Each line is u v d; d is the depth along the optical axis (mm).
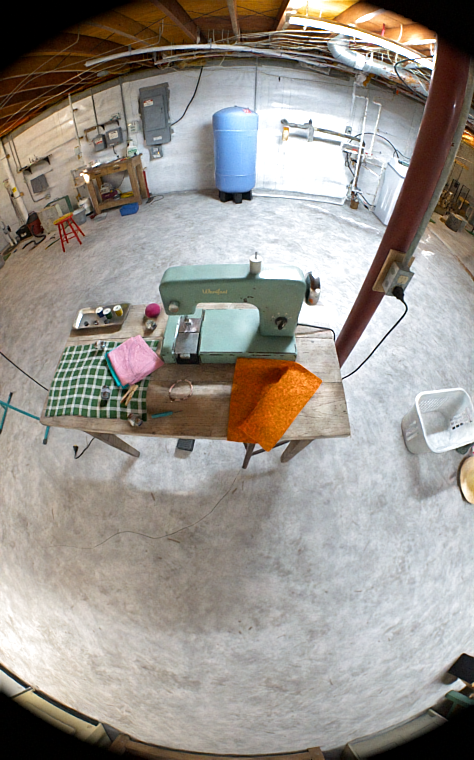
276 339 712
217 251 2258
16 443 1269
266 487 1258
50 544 976
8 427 1320
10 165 1695
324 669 663
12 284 2236
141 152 2494
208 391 697
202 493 1234
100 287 2025
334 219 2795
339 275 2130
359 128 2073
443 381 1600
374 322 1852
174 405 674
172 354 687
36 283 2167
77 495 1164
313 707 461
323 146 2492
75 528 1062
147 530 1114
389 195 2555
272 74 1434
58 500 1129
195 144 2519
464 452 1289
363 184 2983
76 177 2563
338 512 1184
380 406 1494
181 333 716
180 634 809
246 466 1275
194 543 1098
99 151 2275
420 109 1364
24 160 1780
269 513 1190
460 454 1307
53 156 2014
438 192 334
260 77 1492
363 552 1059
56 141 1774
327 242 2436
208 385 706
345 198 2987
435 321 1925
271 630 845
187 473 1284
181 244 2340
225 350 690
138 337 773
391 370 1632
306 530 1141
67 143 1911
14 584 736
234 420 654
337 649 742
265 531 1142
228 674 667
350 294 2002
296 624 861
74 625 710
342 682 577
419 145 288
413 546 1041
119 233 2569
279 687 602
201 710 457
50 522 1049
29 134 1370
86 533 1058
